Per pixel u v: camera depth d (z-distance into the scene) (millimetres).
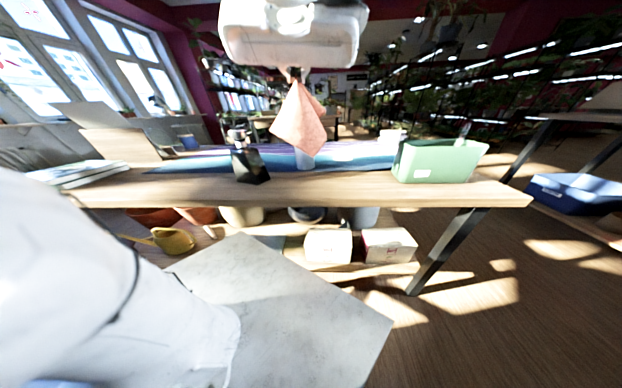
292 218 1085
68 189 528
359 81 8308
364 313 327
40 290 63
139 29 2983
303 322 317
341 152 838
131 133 718
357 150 865
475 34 4671
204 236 1058
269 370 260
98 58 2384
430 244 1174
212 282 396
